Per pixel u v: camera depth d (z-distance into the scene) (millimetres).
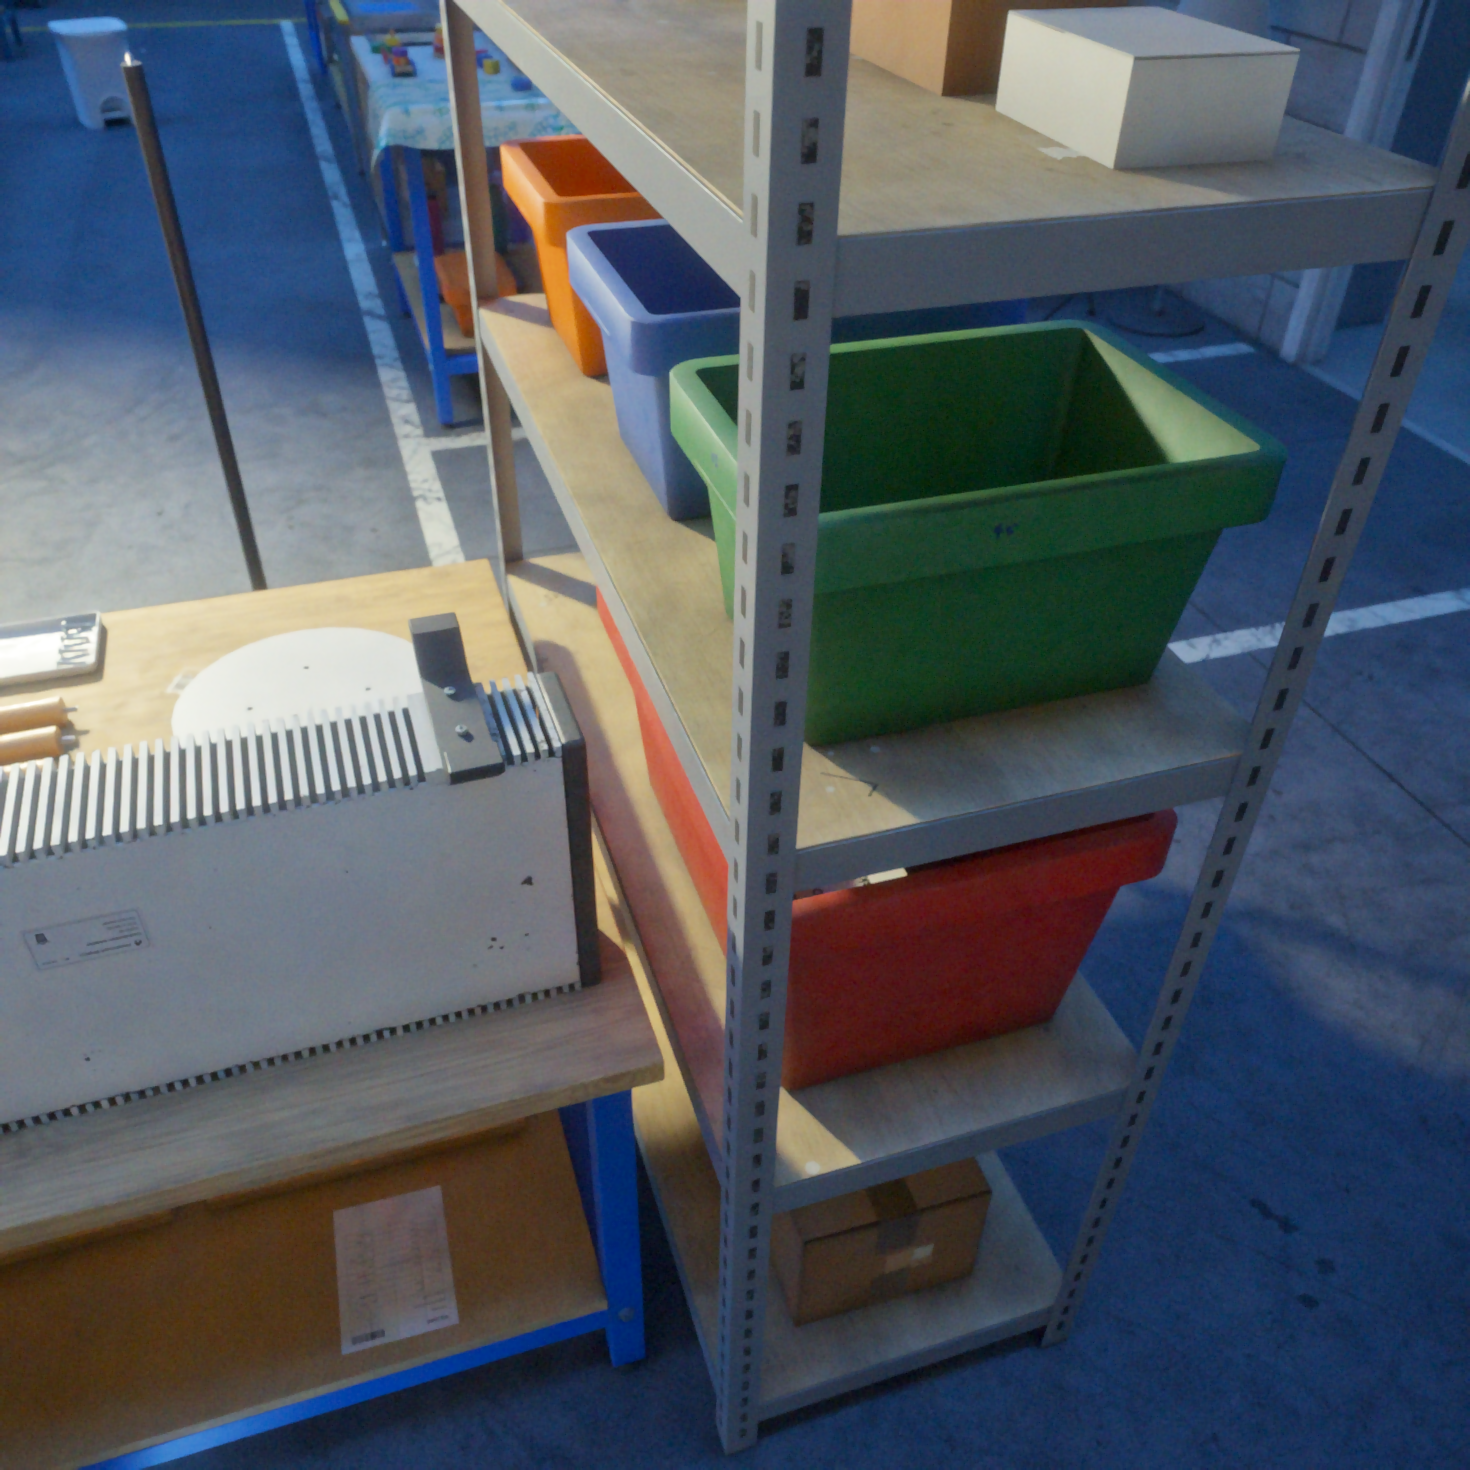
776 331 658
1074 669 1026
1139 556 959
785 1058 1204
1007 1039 1302
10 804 968
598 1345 1572
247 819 977
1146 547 954
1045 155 776
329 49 6655
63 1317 1406
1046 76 806
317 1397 1362
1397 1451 1490
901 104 882
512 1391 1526
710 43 1052
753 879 901
